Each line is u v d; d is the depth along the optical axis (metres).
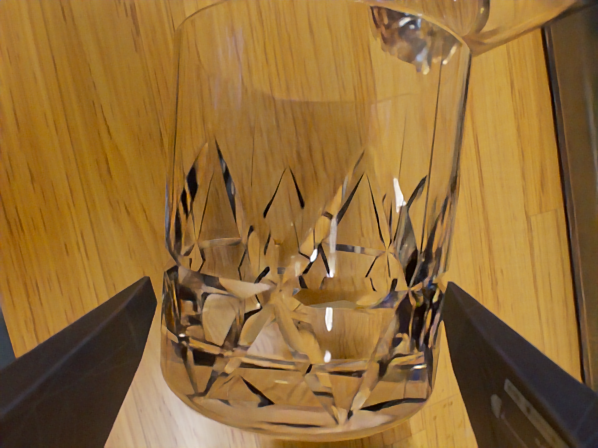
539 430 0.062
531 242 0.212
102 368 0.083
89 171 0.139
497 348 0.074
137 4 0.141
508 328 0.080
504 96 0.200
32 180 0.133
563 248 0.220
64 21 0.134
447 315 0.099
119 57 0.140
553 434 0.059
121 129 0.142
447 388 0.198
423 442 0.195
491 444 0.078
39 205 0.134
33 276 0.135
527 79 0.205
